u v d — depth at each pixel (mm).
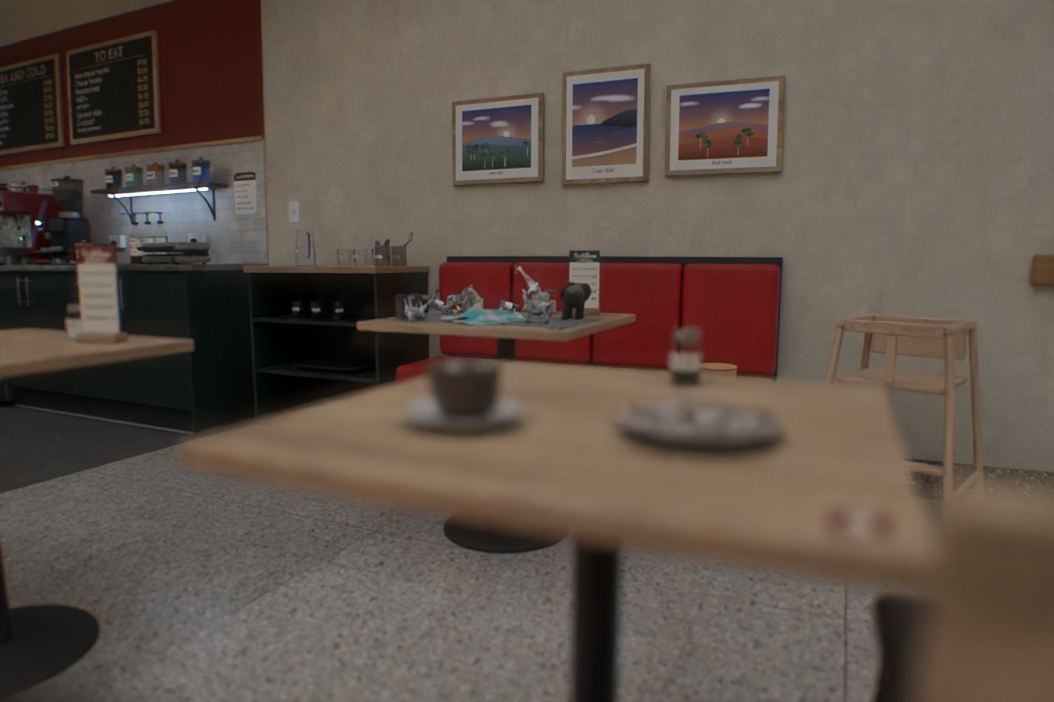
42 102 4674
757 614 1839
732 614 1841
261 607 1865
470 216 3457
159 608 1845
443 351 3479
